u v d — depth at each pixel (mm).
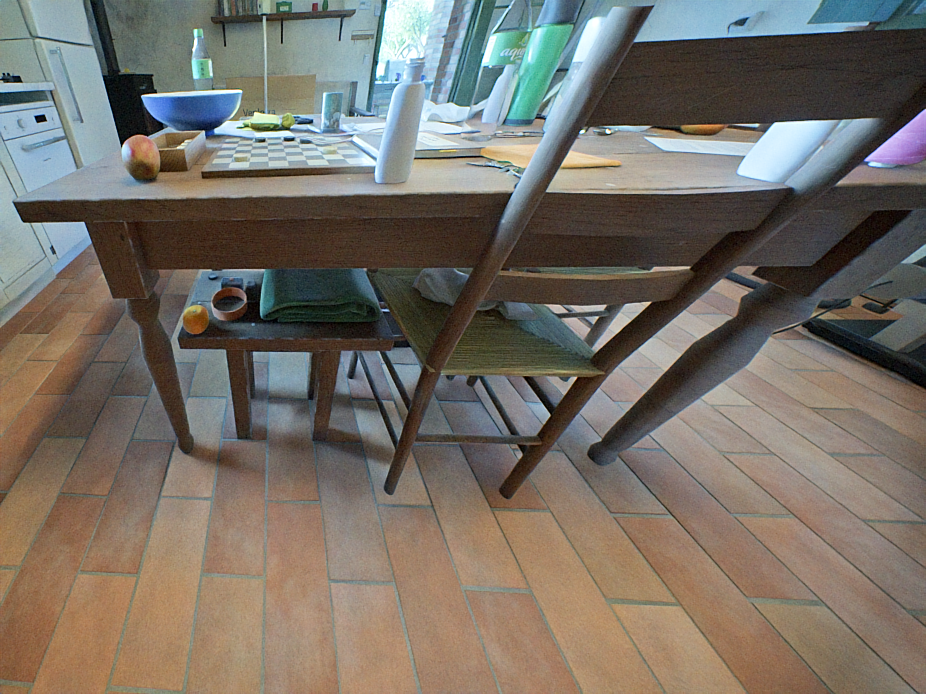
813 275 482
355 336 619
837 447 843
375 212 398
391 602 626
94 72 1950
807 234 455
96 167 562
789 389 994
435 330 633
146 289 541
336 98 736
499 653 567
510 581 645
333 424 949
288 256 515
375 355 1174
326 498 783
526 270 798
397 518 743
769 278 525
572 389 587
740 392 991
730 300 1370
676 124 286
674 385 655
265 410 997
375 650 575
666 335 1208
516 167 452
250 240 502
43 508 787
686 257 484
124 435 942
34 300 1554
